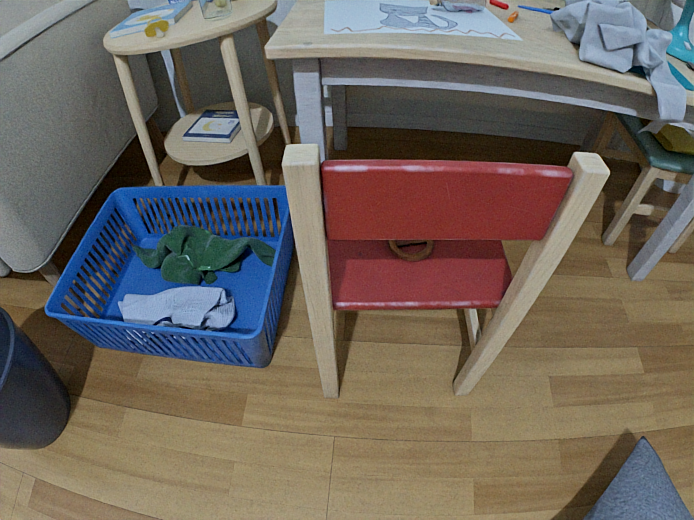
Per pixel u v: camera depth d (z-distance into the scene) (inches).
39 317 32.78
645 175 28.12
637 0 28.39
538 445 24.34
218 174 44.59
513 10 23.54
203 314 30.06
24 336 22.58
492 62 17.92
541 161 44.37
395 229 13.77
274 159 45.79
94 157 31.76
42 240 26.23
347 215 13.28
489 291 19.29
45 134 25.03
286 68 43.90
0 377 18.69
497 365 28.51
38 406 22.07
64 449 24.93
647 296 31.37
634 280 32.43
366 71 20.90
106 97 31.97
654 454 19.71
